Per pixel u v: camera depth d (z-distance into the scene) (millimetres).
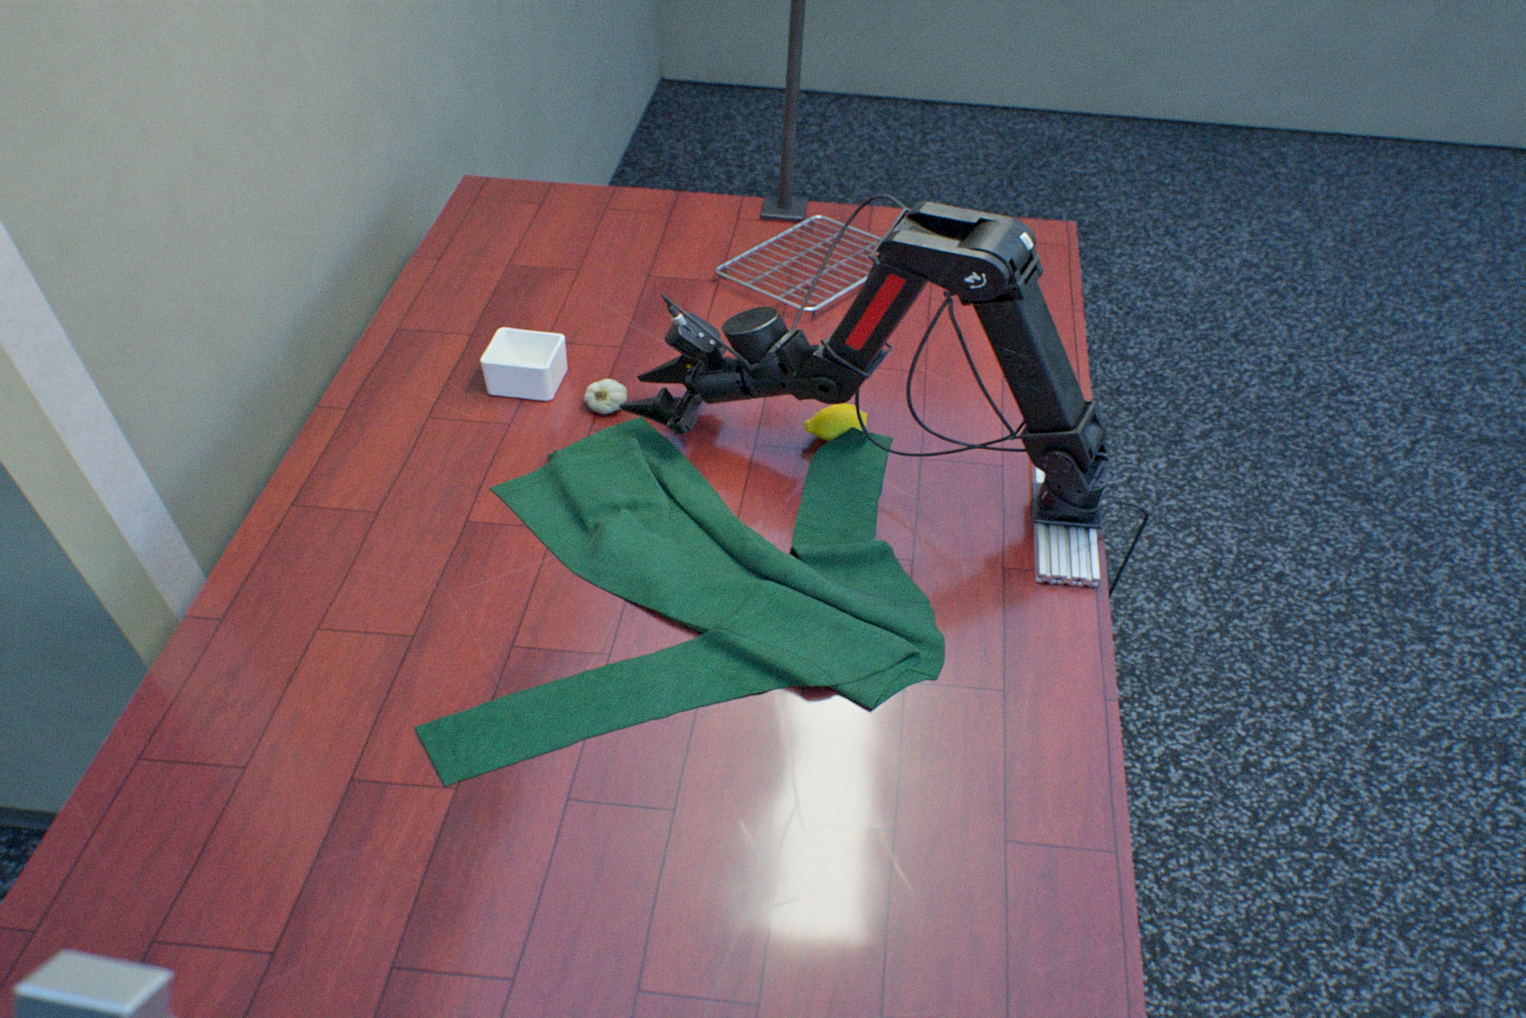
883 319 1240
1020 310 1168
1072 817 1117
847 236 1816
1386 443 2668
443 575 1300
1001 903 1053
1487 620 2304
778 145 3531
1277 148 3635
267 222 1528
